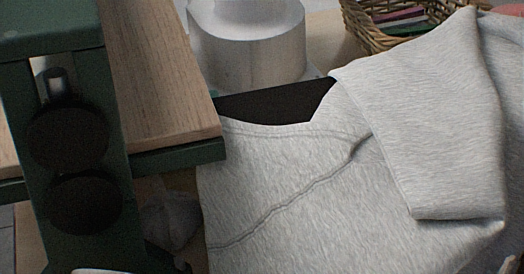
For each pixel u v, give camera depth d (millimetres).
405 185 613
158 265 642
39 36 510
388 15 1021
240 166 637
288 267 607
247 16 881
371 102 681
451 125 656
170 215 698
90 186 568
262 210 623
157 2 794
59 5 540
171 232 697
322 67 964
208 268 703
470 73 697
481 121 652
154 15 772
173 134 613
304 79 934
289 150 642
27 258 726
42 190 574
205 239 673
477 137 644
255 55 884
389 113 668
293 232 607
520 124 674
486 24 773
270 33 882
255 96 731
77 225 584
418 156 637
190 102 646
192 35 949
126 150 575
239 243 647
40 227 592
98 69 532
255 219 628
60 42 515
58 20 522
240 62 890
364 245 588
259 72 897
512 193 674
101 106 548
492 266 619
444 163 635
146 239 705
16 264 721
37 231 755
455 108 669
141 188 797
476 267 604
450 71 711
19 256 729
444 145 647
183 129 616
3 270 2007
